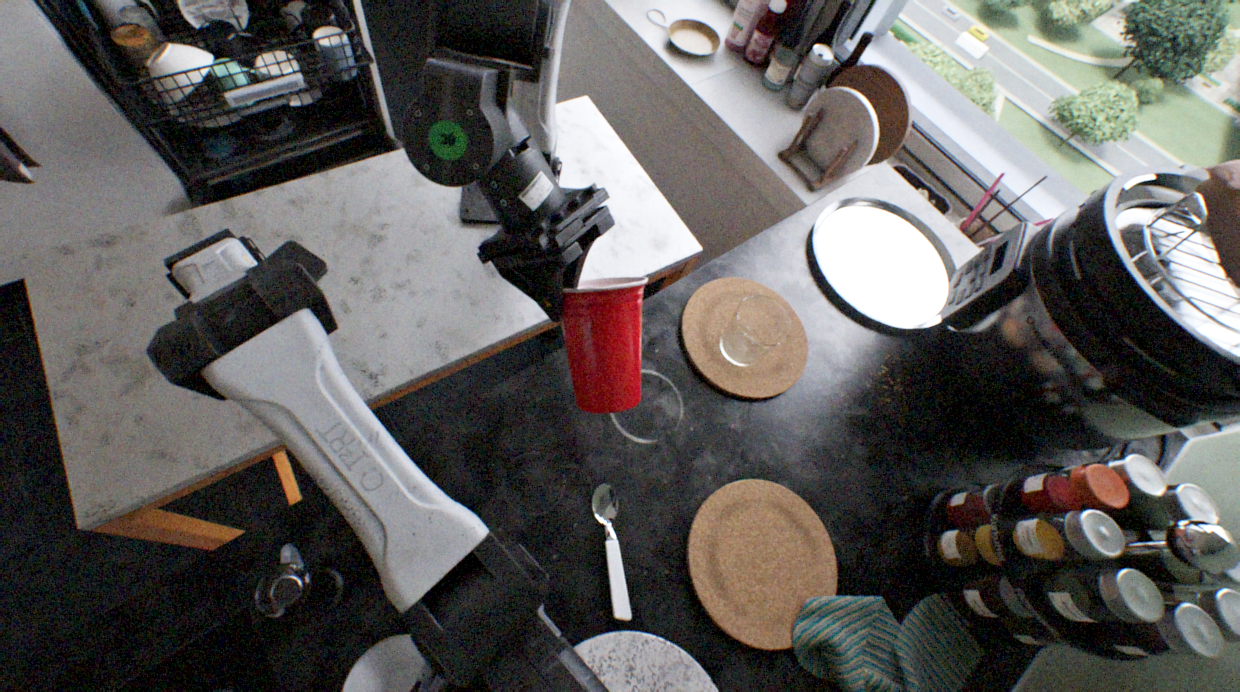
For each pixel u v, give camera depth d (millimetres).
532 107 637
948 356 824
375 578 577
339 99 1843
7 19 1048
